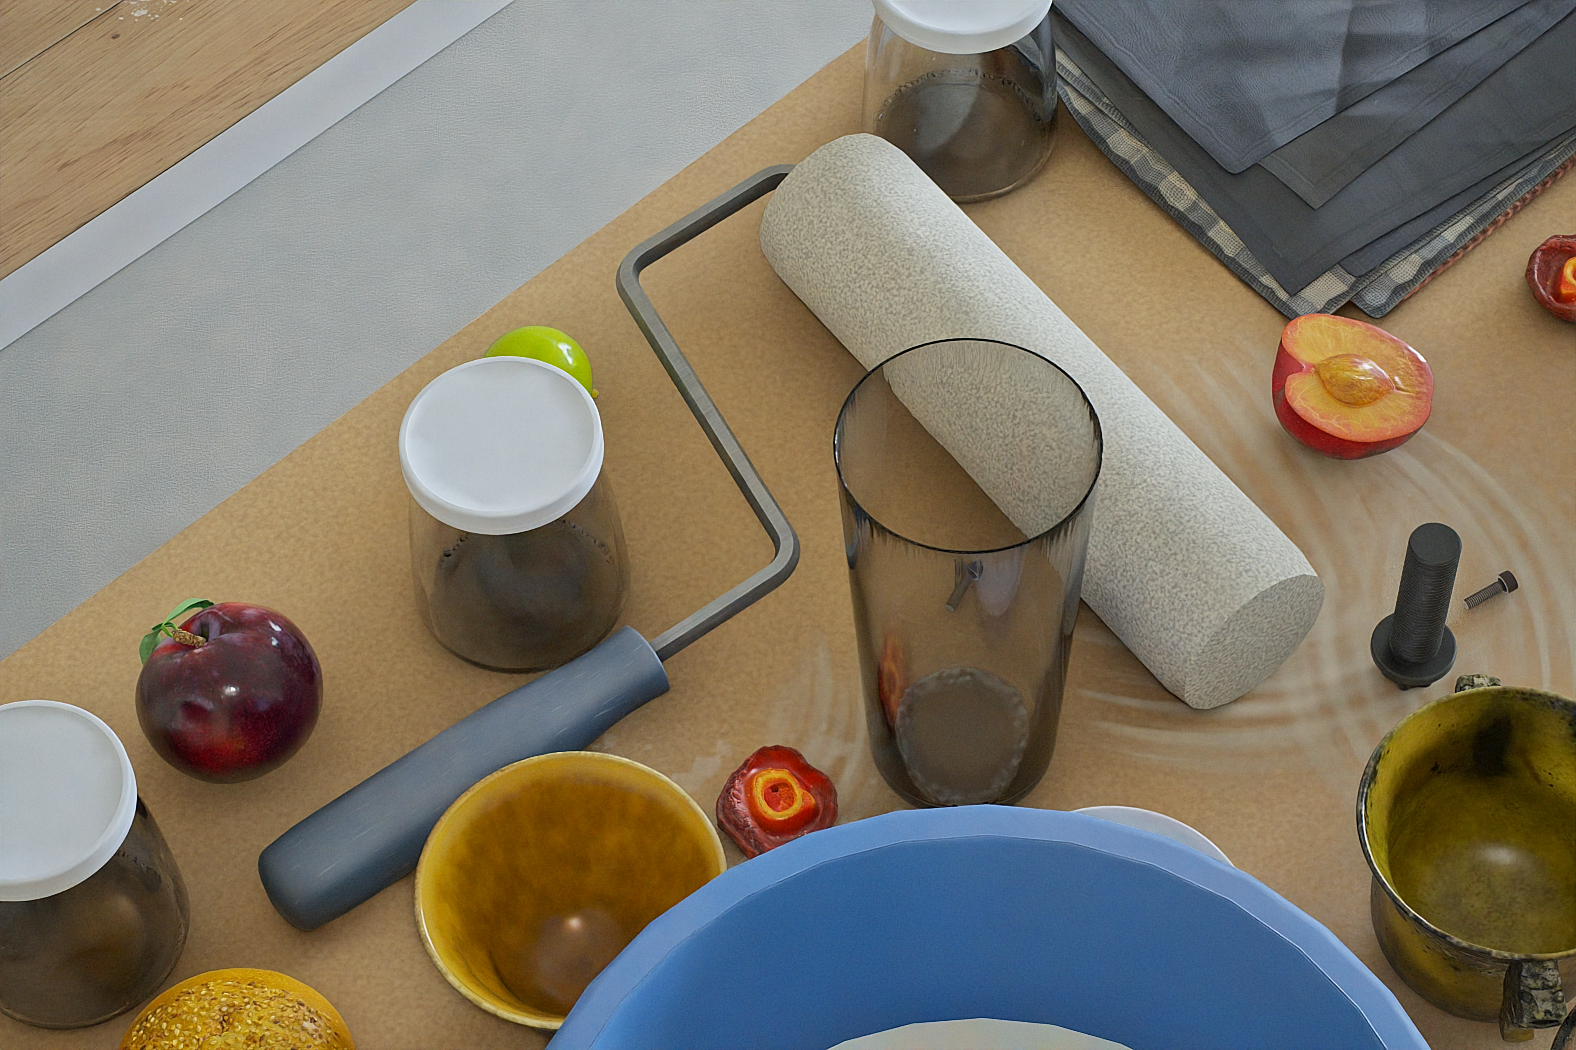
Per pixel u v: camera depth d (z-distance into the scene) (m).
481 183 2.220
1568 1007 1.036
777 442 1.168
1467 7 1.250
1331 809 1.078
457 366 1.080
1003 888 0.866
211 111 2.267
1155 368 1.181
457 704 1.110
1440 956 0.992
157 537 2.064
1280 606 1.068
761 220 1.225
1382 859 0.994
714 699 1.109
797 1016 0.887
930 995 0.898
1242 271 1.202
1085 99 1.239
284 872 1.047
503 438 1.064
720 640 1.122
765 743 1.098
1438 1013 1.036
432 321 2.155
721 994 0.861
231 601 1.136
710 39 2.287
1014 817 0.857
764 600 1.130
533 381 1.077
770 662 1.116
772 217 1.169
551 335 1.153
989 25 1.160
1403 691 1.103
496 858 1.032
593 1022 0.827
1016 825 0.856
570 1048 0.823
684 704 1.108
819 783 1.078
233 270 2.183
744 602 1.100
